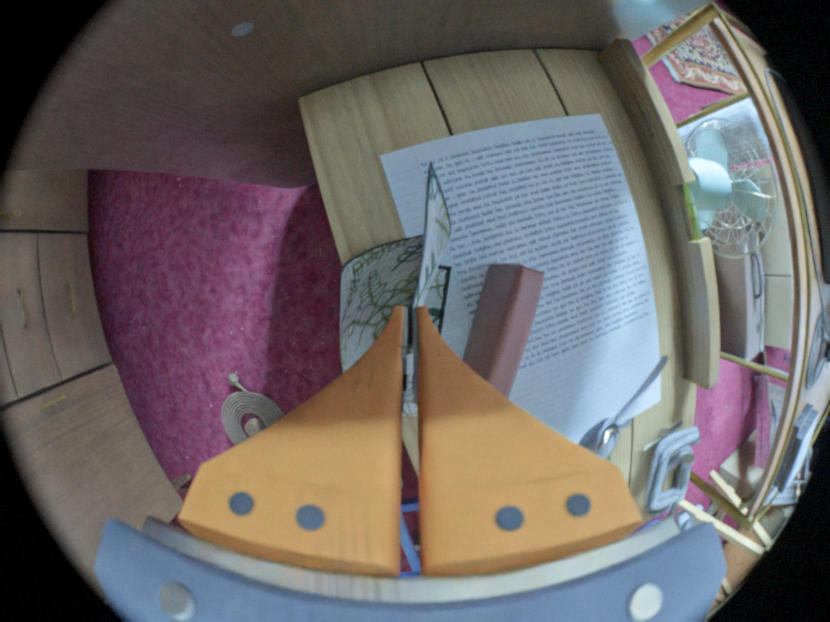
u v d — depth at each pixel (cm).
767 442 60.2
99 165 14.9
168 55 9.7
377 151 25.7
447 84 25.0
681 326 27.9
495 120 25.5
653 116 21.4
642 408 28.9
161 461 88.7
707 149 35.4
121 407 65.4
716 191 31.1
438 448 5.0
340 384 6.7
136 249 79.4
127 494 52.1
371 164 25.9
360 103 25.1
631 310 27.5
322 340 83.4
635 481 30.3
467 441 5.1
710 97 73.5
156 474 68.7
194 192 78.0
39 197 37.7
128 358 83.7
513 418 5.6
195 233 79.5
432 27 18.3
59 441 35.1
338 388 6.5
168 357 83.7
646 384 27.9
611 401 28.6
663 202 25.6
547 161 25.9
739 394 89.6
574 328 27.6
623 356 28.1
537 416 28.6
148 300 81.5
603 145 25.6
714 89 72.2
